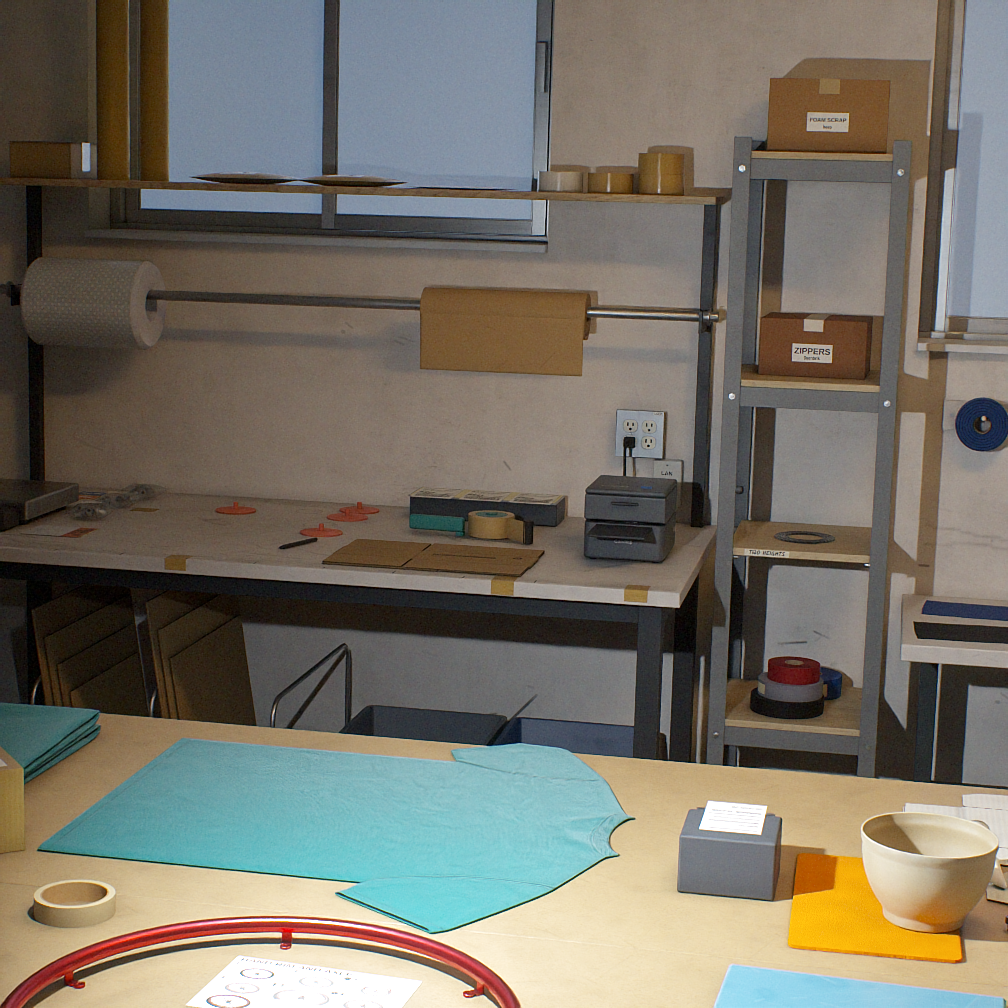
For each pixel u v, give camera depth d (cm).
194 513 479.4
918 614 452.4
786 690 450.2
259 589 425.2
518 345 465.9
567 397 486.0
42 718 298.9
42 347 508.3
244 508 485.8
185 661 456.6
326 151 502.9
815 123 429.6
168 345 505.2
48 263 486.8
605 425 485.2
